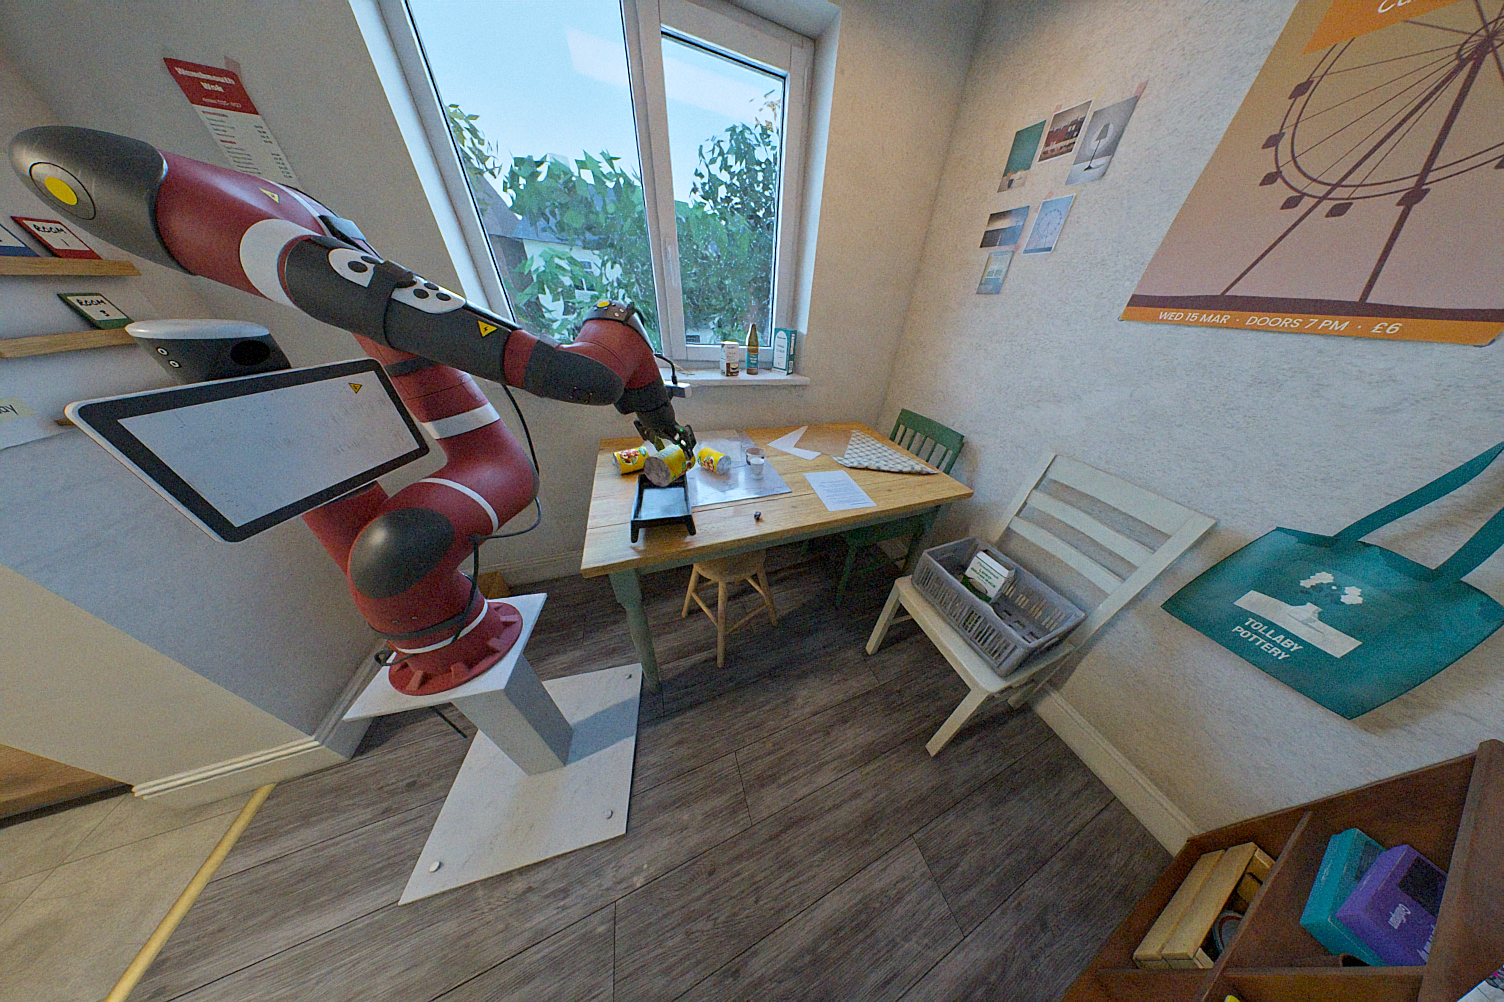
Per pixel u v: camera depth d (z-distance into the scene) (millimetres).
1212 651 812
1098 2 839
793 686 1250
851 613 1566
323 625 964
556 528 1479
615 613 1459
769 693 1221
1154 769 949
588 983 686
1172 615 846
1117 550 897
